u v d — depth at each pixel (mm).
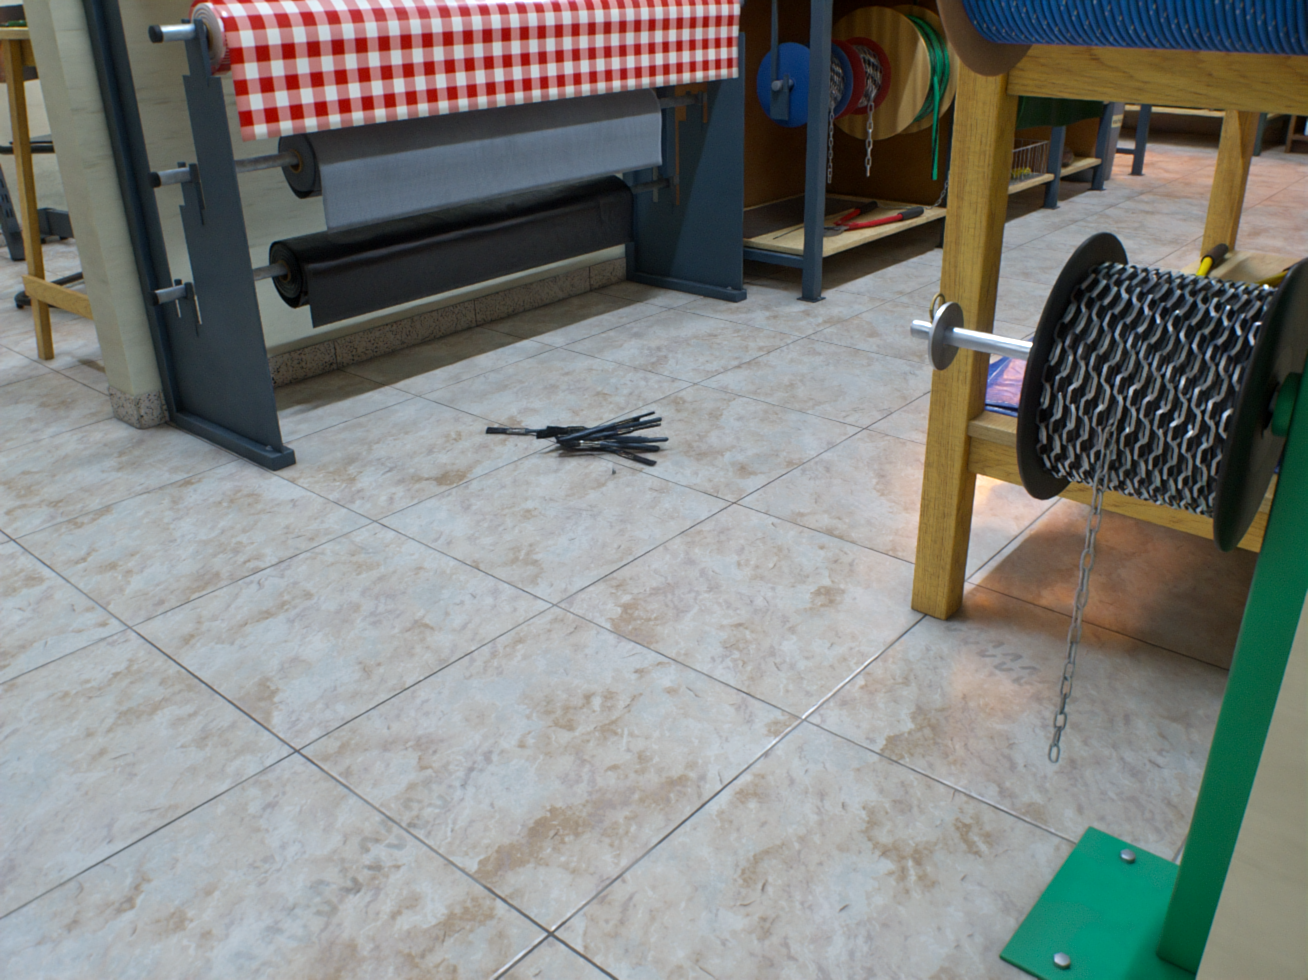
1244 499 803
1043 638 1486
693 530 1796
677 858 1128
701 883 1096
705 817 1183
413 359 2630
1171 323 772
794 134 3686
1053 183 4133
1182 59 1108
